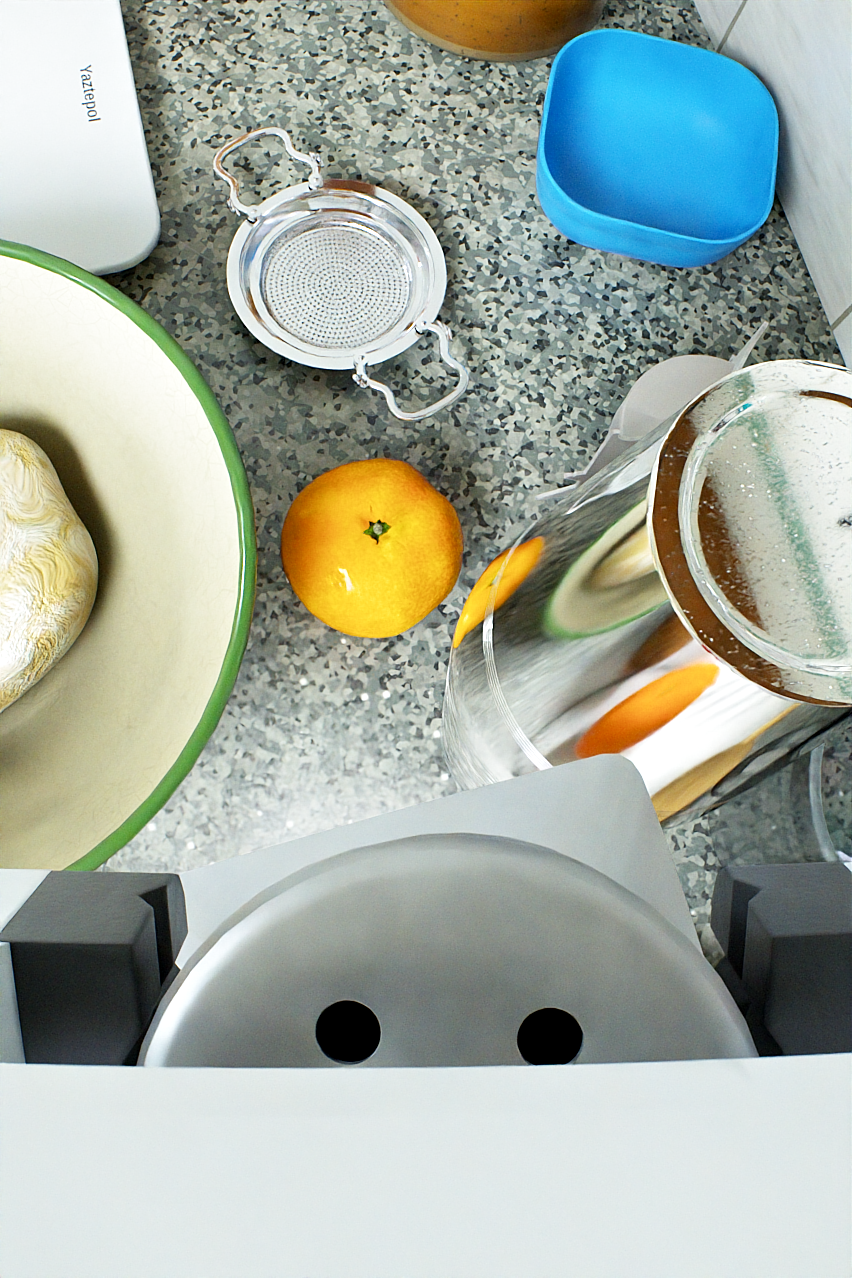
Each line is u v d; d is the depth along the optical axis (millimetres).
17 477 408
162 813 454
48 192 459
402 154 507
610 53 496
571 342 508
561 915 72
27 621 401
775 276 531
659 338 516
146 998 81
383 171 505
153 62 494
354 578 430
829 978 82
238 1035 72
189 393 390
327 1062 72
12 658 402
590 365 508
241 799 459
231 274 472
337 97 506
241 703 464
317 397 486
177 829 454
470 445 494
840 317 520
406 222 491
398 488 436
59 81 467
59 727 436
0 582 398
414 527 434
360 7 515
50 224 458
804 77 483
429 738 475
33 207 458
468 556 488
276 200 480
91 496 442
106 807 383
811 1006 82
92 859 361
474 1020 72
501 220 511
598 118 519
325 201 489
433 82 515
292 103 502
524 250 511
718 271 526
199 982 72
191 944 104
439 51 518
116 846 363
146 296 479
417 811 103
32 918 81
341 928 72
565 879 73
